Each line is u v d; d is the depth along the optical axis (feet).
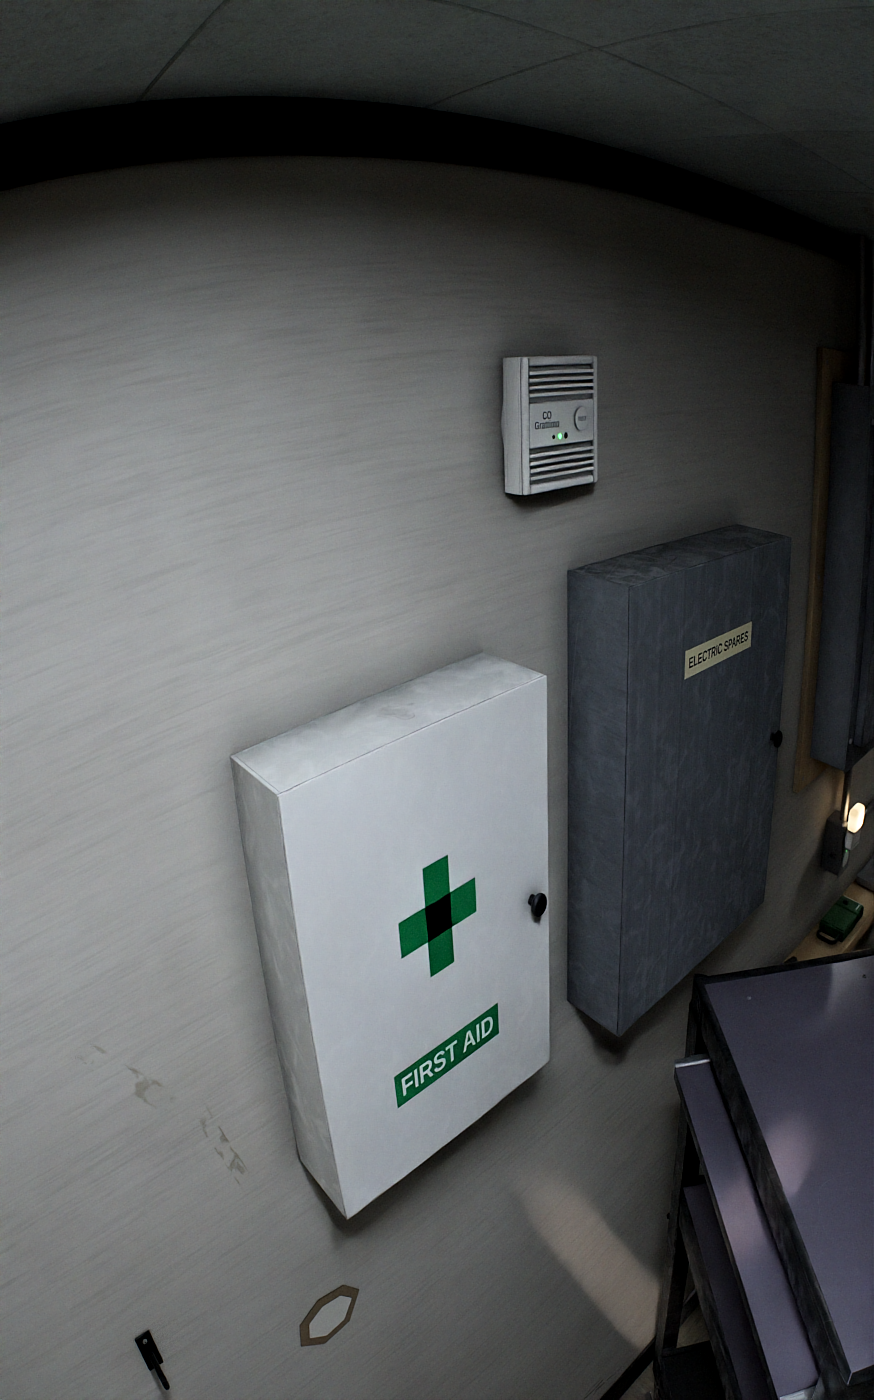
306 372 2.224
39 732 1.890
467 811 2.698
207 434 2.052
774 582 3.837
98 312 1.707
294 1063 2.646
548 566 3.174
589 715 3.373
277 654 2.410
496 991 3.025
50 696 1.893
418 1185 3.486
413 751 2.470
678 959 3.988
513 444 2.784
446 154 2.303
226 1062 2.598
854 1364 2.530
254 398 2.127
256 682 2.379
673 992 4.747
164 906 2.306
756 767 4.122
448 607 2.863
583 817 3.554
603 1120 4.526
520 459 2.780
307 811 2.237
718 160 2.887
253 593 2.297
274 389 2.165
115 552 1.941
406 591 2.713
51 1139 2.129
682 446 3.609
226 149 1.791
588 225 2.857
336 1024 2.492
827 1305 2.755
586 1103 4.342
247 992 2.606
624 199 2.953
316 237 2.108
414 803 2.522
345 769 2.301
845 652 4.924
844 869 6.017
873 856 6.928
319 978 2.402
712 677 3.607
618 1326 5.526
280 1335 3.055
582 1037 4.148
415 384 2.517
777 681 4.084
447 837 2.659
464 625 2.937
